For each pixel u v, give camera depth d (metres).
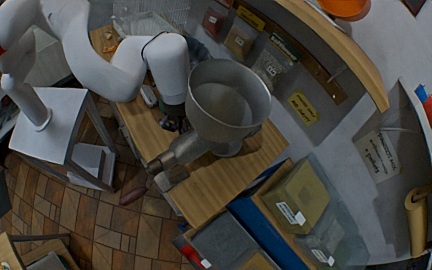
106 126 1.335
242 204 0.686
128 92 0.241
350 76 0.383
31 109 0.339
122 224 1.028
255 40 0.593
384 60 0.264
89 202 1.004
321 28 0.180
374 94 0.159
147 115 0.557
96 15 1.008
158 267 0.947
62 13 0.128
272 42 0.499
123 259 0.889
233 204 0.749
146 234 1.055
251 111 0.300
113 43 0.666
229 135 0.233
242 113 0.315
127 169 1.241
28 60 0.255
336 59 0.396
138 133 0.519
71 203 0.932
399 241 0.288
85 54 0.171
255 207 0.612
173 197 0.464
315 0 0.338
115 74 0.210
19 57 0.188
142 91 0.562
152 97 0.563
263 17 0.495
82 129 1.237
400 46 0.197
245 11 0.503
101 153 1.000
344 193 0.552
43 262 0.344
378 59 0.280
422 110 0.113
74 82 1.390
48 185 0.893
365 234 0.483
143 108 0.564
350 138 0.464
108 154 1.104
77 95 0.549
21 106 0.289
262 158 0.616
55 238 0.592
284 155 0.761
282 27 0.481
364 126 0.403
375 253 0.422
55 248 0.582
